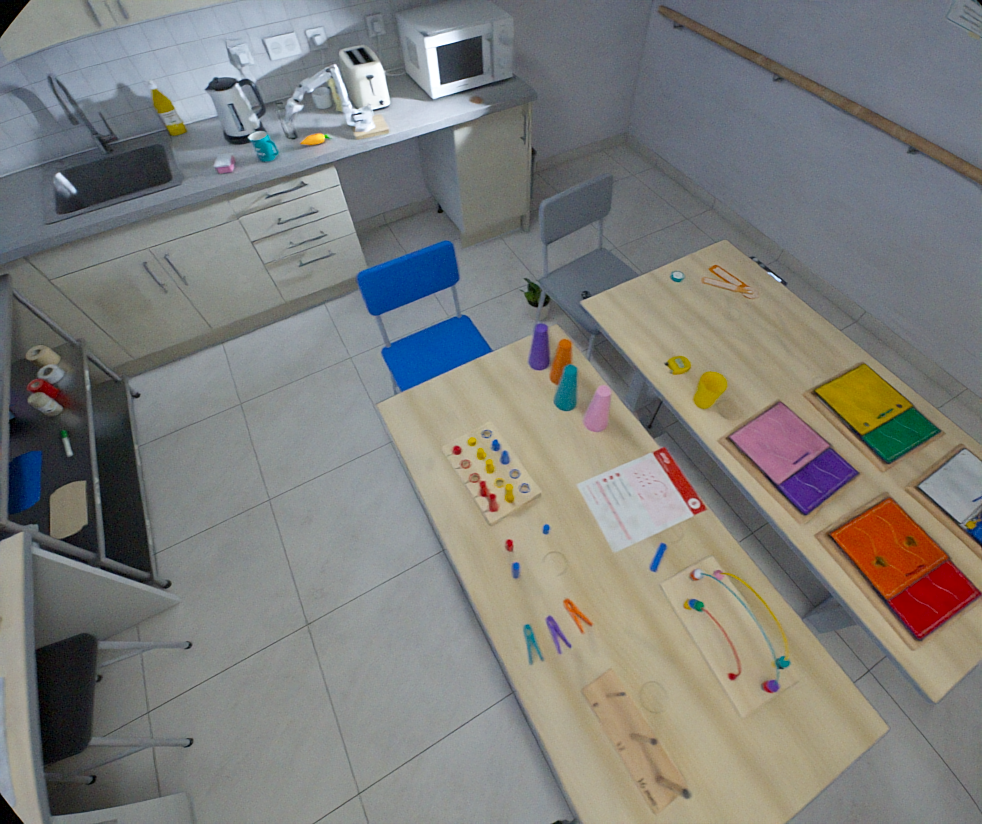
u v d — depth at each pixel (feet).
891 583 3.693
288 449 7.494
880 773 5.201
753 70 8.504
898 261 7.748
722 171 9.988
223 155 6.673
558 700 3.563
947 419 4.593
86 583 5.029
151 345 7.847
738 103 9.025
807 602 6.167
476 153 8.215
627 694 3.526
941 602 3.628
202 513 6.945
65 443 5.968
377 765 5.320
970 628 3.599
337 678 5.785
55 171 6.744
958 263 7.033
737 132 9.301
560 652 3.672
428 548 6.625
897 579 3.708
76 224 6.075
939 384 7.958
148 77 6.771
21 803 3.123
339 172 9.173
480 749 5.385
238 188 6.626
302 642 6.005
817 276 9.076
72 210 6.732
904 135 6.728
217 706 5.645
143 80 6.768
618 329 5.267
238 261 7.534
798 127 8.241
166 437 7.645
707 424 4.600
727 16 8.494
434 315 8.984
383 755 5.368
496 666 5.831
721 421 4.616
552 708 3.536
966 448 4.330
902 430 4.441
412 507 6.950
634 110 11.431
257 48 7.145
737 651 3.655
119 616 5.809
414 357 6.525
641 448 4.692
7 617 3.805
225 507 6.989
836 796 5.104
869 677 5.702
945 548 3.928
